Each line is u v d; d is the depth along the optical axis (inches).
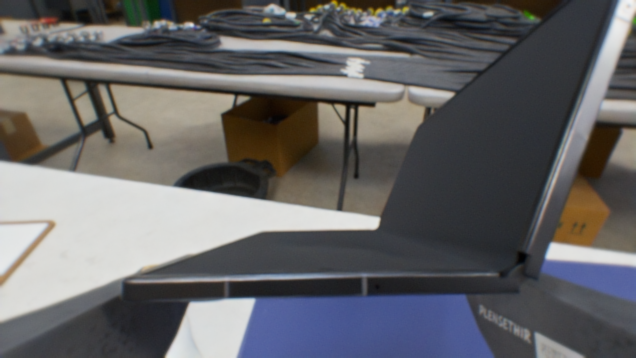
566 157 2.57
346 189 77.25
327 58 53.17
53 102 121.61
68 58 55.62
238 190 76.46
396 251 3.88
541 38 3.79
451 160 5.07
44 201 16.07
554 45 3.43
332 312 10.99
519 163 3.14
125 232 14.30
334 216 15.19
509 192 3.10
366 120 109.25
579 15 3.20
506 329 3.05
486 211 3.37
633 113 38.70
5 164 18.86
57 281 12.17
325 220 14.96
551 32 3.62
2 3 205.78
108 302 2.66
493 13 73.14
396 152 91.68
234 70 50.12
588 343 2.23
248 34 69.13
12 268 12.50
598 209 53.25
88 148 93.19
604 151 77.81
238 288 2.45
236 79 47.74
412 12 76.96
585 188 58.00
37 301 11.48
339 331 10.44
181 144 95.28
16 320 2.35
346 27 71.10
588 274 12.32
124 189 16.90
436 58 56.58
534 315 2.70
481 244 3.20
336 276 2.47
